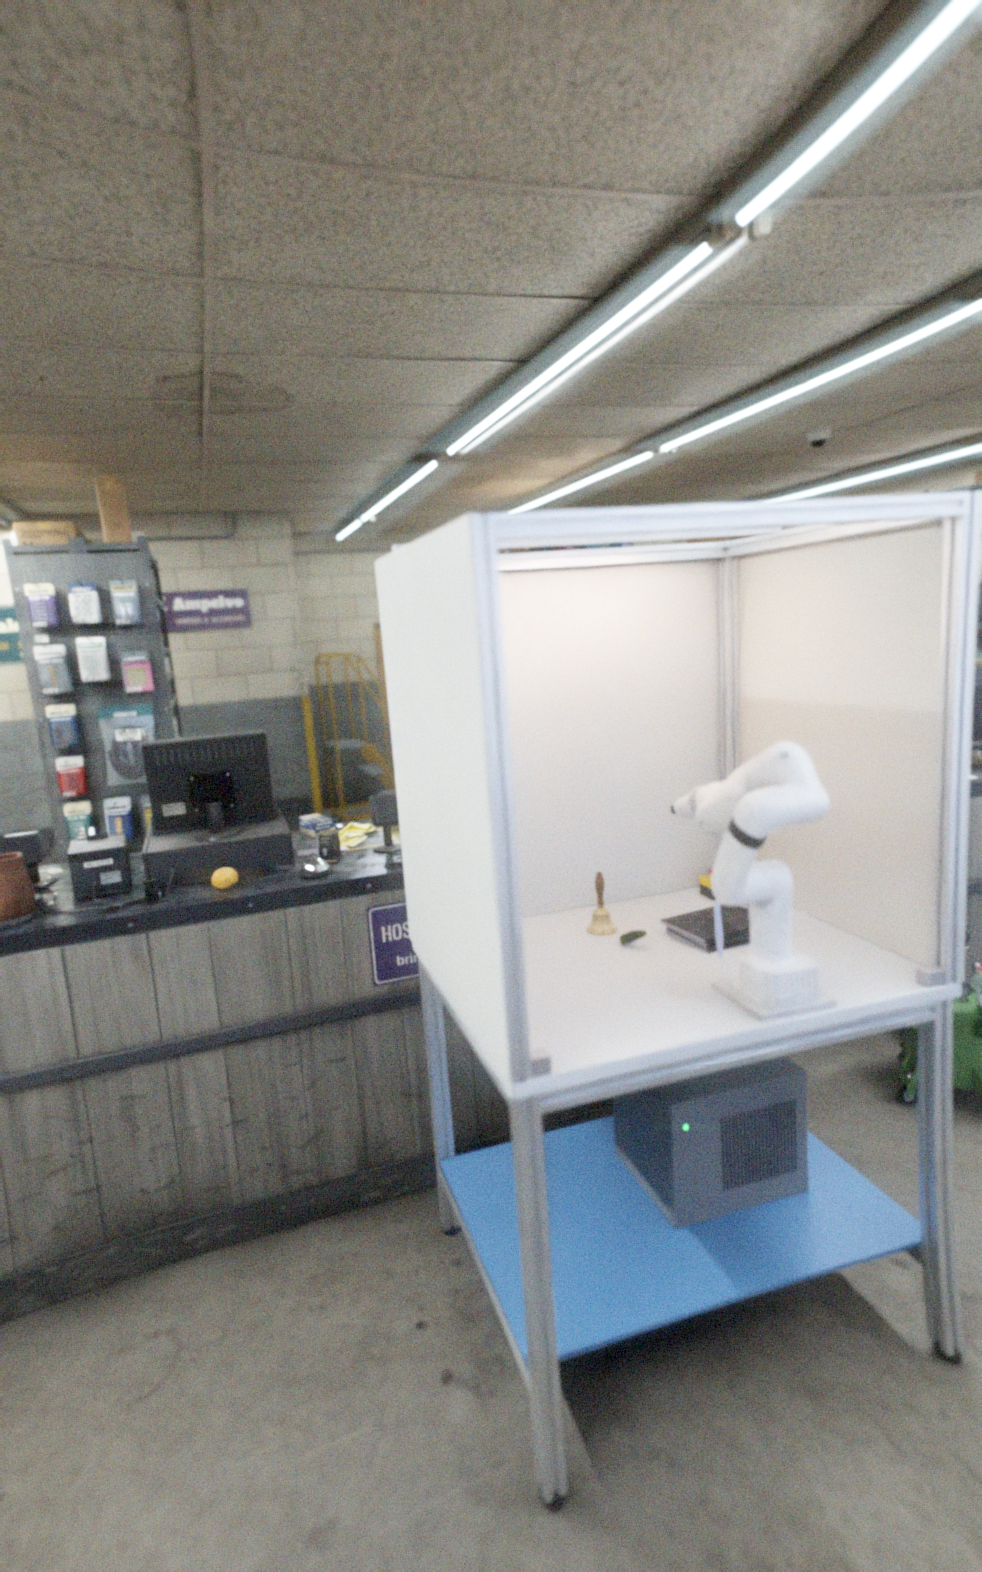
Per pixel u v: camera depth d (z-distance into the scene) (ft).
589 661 7.567
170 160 5.998
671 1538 5.458
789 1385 6.270
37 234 6.933
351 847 8.933
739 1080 6.740
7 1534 6.015
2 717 20.251
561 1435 5.531
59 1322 7.351
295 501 20.100
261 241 7.045
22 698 20.314
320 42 5.013
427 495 20.415
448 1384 6.395
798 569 6.977
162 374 10.217
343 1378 6.517
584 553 7.252
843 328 10.458
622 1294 6.077
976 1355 6.541
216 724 21.752
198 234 6.917
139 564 13.560
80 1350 7.059
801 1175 6.950
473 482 19.154
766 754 5.428
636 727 7.815
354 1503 5.728
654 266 7.710
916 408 15.353
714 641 7.916
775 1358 6.462
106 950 7.217
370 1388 6.419
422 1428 6.104
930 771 5.953
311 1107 8.012
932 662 5.824
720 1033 5.437
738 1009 5.741
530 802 7.611
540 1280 5.356
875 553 6.185
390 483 18.121
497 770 4.667
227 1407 6.413
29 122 5.743
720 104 5.823
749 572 7.589
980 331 11.350
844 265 8.579
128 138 5.803
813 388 13.154
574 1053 5.304
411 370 10.638
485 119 5.662
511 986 4.903
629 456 16.438
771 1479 5.731
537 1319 5.352
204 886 7.904
